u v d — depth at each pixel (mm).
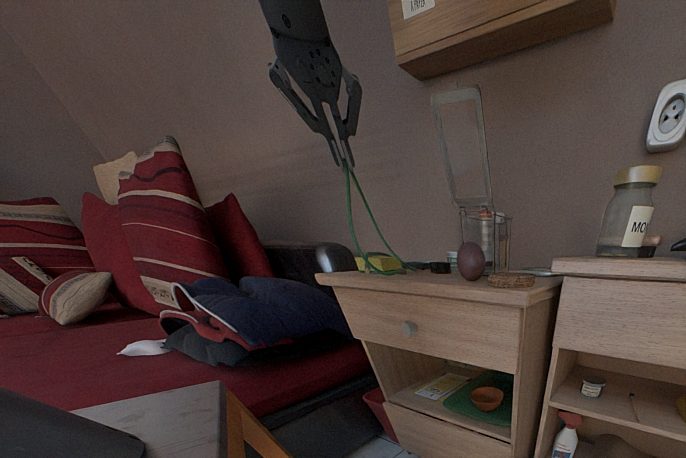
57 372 572
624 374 737
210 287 630
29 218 1056
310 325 694
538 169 553
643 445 867
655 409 576
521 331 422
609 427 887
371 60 570
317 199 872
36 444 200
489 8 409
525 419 652
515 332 416
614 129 468
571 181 541
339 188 806
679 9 369
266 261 855
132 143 1149
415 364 867
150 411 334
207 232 718
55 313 898
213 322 602
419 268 655
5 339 754
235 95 773
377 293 508
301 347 754
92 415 325
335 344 801
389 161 686
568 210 574
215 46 709
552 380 560
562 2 375
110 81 975
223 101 805
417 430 810
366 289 495
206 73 772
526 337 449
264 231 1106
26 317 987
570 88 462
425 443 843
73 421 232
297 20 276
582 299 411
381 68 570
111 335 809
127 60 877
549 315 530
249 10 618
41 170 1217
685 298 349
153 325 914
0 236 1005
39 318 984
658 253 548
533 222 619
